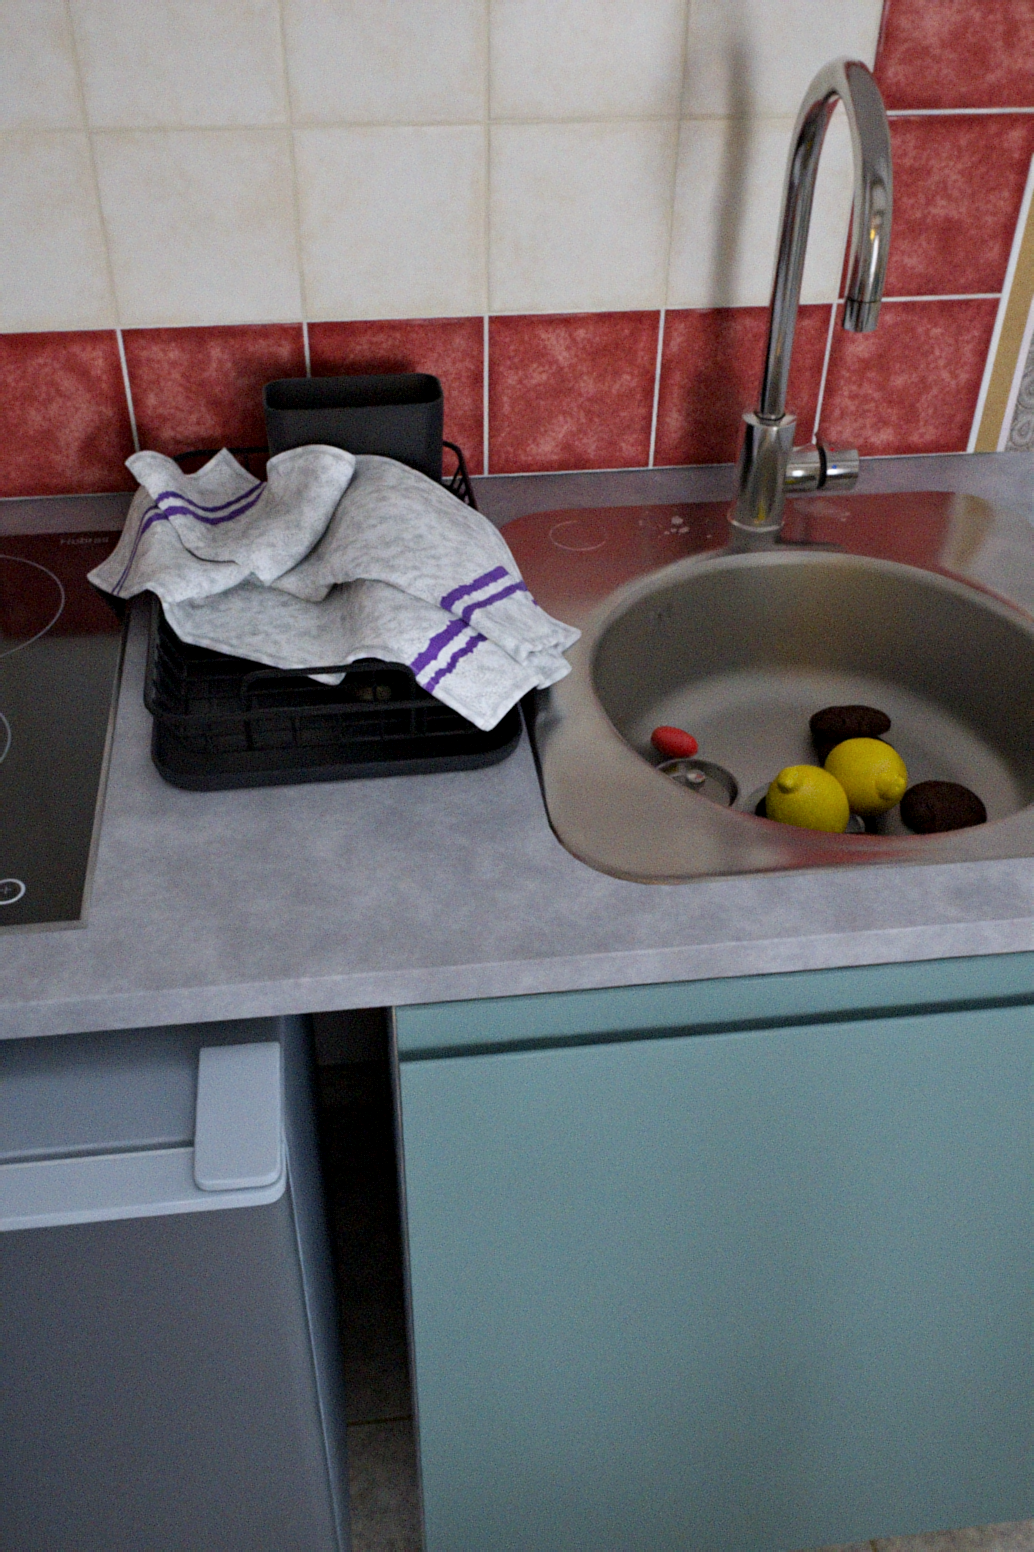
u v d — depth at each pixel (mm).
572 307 1294
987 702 1264
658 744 1274
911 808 1217
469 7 1134
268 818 993
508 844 975
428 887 941
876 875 955
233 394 1304
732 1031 950
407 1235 1056
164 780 1024
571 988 910
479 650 1019
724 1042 930
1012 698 1235
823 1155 1020
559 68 1170
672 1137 985
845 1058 956
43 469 1325
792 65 1191
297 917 918
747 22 1166
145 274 1229
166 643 1081
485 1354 1126
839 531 1312
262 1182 840
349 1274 1735
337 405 1255
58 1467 1000
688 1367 1178
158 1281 881
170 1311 902
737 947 906
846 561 1284
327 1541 1123
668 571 1257
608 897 936
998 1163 1054
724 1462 1288
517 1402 1178
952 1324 1189
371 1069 1887
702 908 929
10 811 989
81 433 1308
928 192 1270
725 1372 1190
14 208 1183
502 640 1020
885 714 1292
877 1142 1019
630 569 1255
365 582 1079
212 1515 1069
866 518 1332
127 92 1140
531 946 900
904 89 1214
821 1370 1209
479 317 1289
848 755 1198
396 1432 1585
